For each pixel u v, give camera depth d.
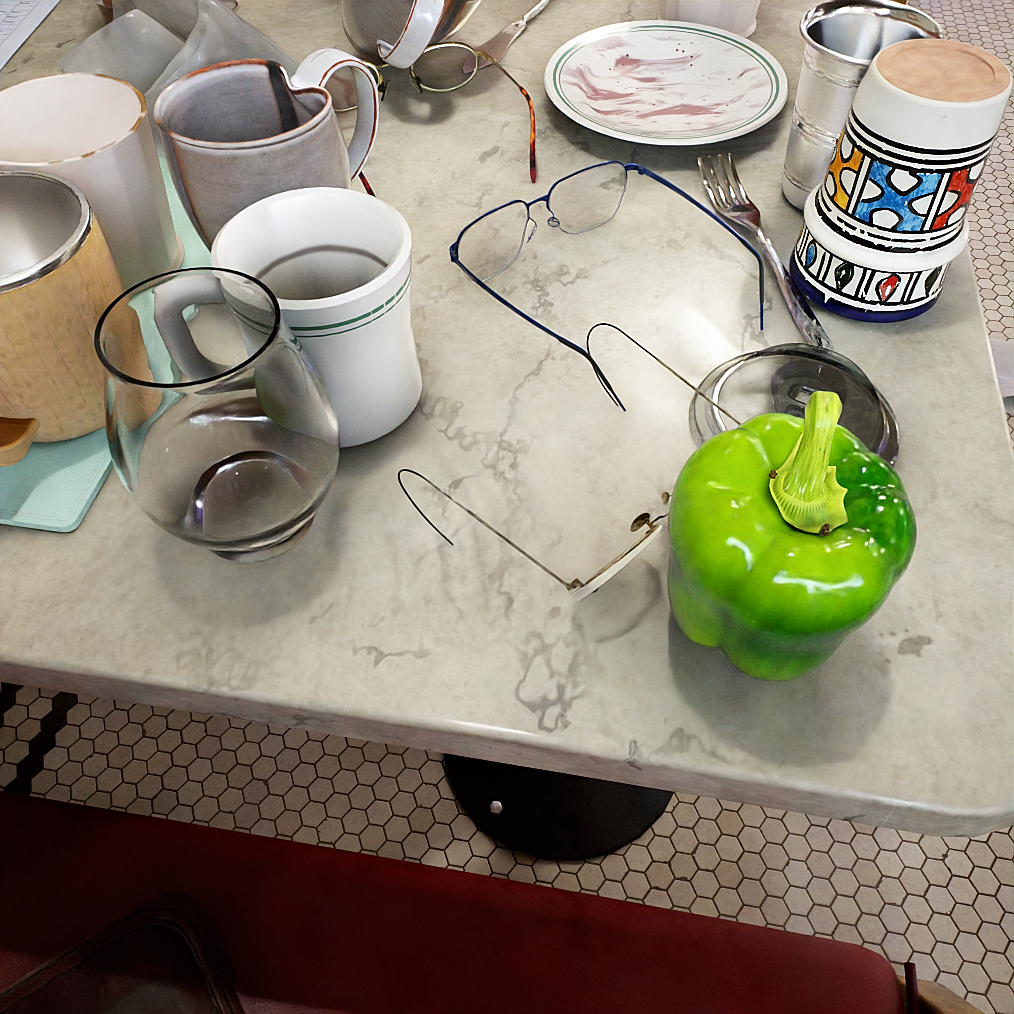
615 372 0.477
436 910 0.584
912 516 0.307
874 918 1.016
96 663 0.374
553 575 0.360
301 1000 0.553
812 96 0.508
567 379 0.474
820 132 0.517
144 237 0.489
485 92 0.655
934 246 0.464
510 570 0.401
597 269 0.530
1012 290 1.677
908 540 0.304
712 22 0.679
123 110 0.493
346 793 1.105
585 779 1.085
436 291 0.519
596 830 1.062
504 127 0.626
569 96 0.618
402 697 0.363
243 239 0.412
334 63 0.460
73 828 0.619
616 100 0.637
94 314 0.406
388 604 0.390
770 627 0.303
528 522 0.417
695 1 0.670
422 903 0.586
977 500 0.423
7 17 0.724
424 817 1.087
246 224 0.412
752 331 0.496
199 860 0.604
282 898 0.589
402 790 1.107
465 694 0.364
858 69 0.481
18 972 0.564
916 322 0.500
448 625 0.384
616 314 0.506
